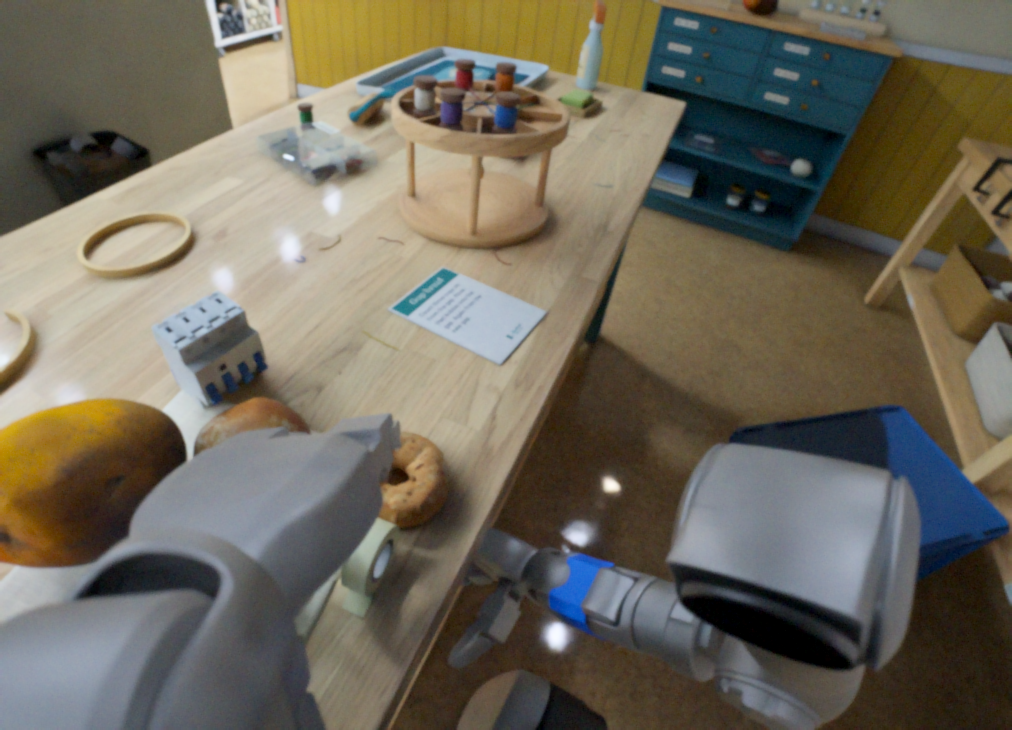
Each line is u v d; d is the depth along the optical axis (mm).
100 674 83
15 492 286
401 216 759
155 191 769
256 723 107
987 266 1871
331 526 164
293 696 159
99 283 597
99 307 565
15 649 89
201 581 136
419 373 536
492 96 699
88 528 307
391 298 620
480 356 562
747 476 175
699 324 2018
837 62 1910
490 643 462
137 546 120
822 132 2391
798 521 150
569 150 997
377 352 553
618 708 1037
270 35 4678
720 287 2222
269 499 155
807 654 161
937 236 2469
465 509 430
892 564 139
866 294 2319
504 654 1105
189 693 91
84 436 315
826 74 1952
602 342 1889
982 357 1525
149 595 106
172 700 88
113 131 1782
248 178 816
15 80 1541
